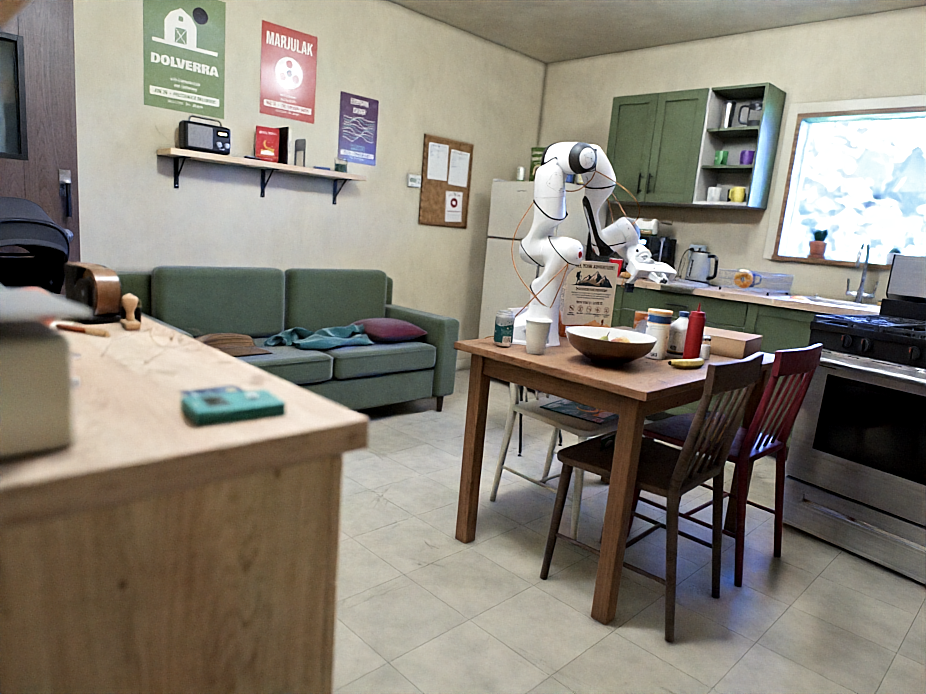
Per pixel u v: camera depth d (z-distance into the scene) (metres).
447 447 3.296
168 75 3.187
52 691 0.651
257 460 0.768
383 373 3.497
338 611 1.833
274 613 0.832
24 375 0.631
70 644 0.654
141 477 0.673
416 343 3.738
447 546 2.265
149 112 3.162
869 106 3.552
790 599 2.096
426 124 4.409
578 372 1.835
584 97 4.912
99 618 0.670
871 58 3.531
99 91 2.990
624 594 2.048
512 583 2.059
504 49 4.788
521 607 1.929
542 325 2.024
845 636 1.910
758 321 3.520
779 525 2.365
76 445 0.694
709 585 2.145
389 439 3.344
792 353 2.019
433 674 1.605
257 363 2.944
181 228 3.387
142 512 0.681
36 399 0.643
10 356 0.618
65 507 0.625
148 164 3.207
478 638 1.764
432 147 4.472
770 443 2.296
